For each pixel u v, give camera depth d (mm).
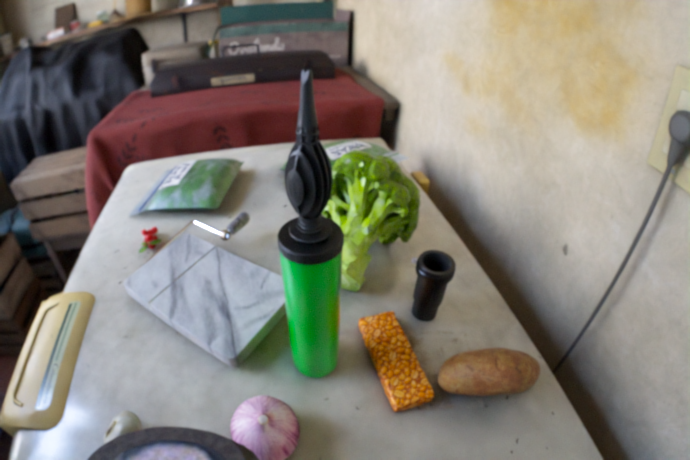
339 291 291
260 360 363
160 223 562
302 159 220
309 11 1448
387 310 425
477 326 403
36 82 1158
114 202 621
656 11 230
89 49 1251
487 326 402
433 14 721
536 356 361
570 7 352
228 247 515
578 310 432
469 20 593
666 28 226
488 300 437
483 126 628
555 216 471
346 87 1107
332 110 961
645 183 304
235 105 924
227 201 617
